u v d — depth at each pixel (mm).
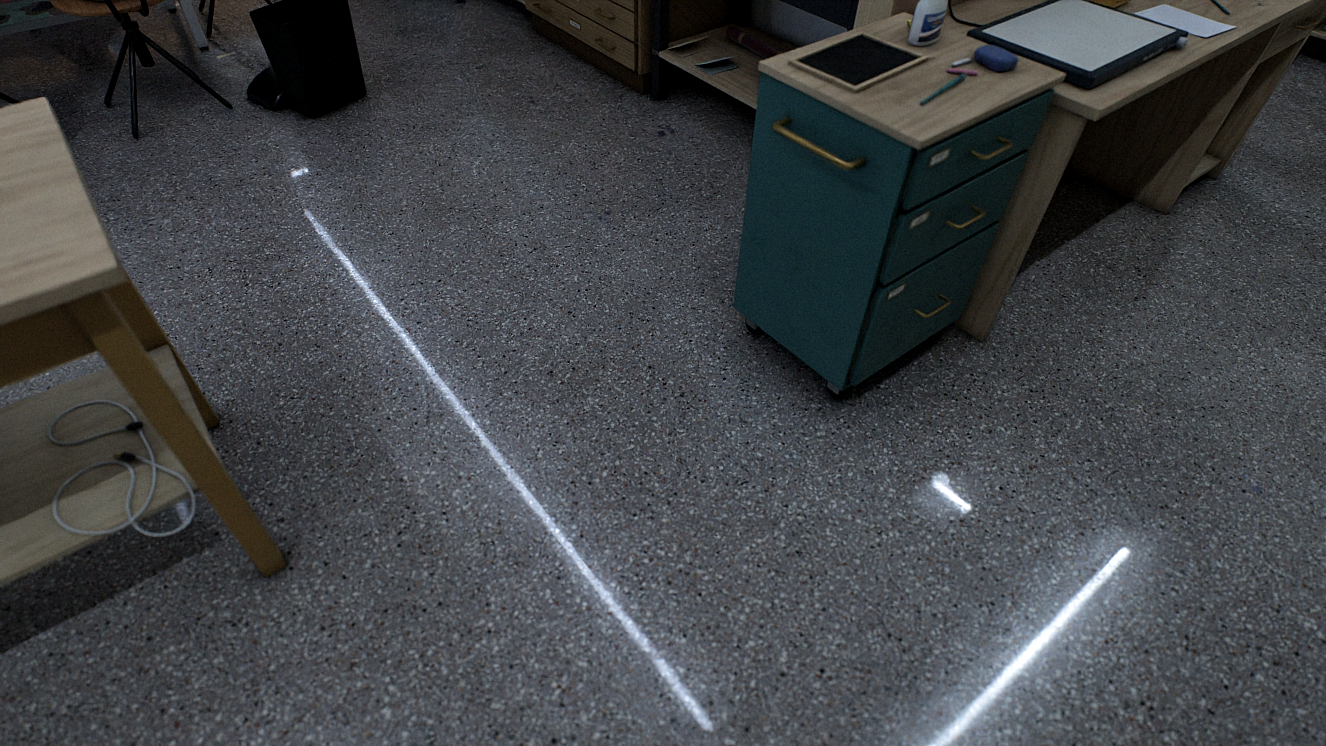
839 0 2317
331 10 2986
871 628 1582
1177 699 1484
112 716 1437
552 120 3166
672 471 1867
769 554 1704
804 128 1643
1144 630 1586
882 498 1817
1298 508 1811
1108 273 2462
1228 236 2620
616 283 2394
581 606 1609
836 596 1633
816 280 1832
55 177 1209
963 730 1438
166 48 3641
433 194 2749
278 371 2097
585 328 2240
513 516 1768
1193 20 2047
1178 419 2010
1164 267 2488
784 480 1852
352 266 2440
